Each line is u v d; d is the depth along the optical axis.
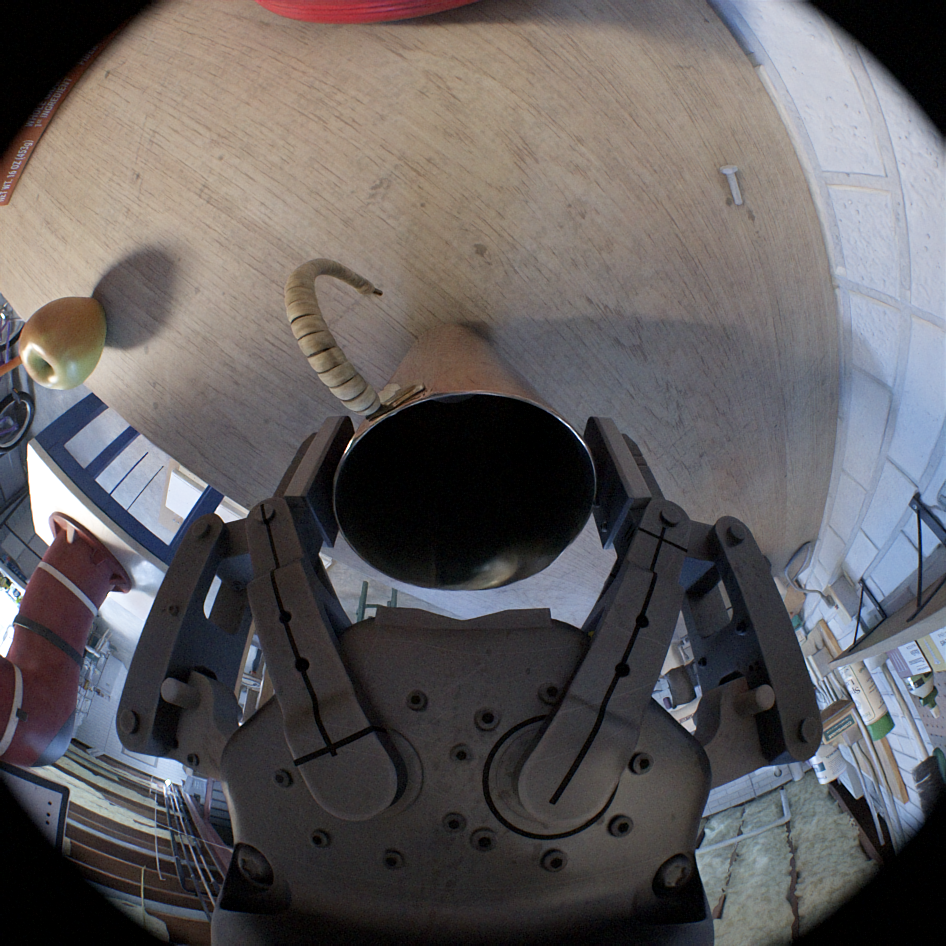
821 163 0.088
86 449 0.969
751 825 0.918
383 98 0.094
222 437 0.200
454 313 0.176
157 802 1.521
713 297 0.177
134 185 0.078
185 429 0.190
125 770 2.001
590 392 0.217
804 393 0.234
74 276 0.091
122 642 2.628
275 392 0.188
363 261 0.151
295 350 0.175
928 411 0.114
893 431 0.179
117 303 0.120
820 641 0.664
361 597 1.669
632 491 0.074
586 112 0.105
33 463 0.180
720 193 0.130
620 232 0.152
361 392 0.058
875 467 0.237
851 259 0.130
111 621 2.200
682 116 0.099
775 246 0.148
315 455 0.082
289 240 0.135
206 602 1.846
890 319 0.121
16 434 0.640
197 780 1.829
